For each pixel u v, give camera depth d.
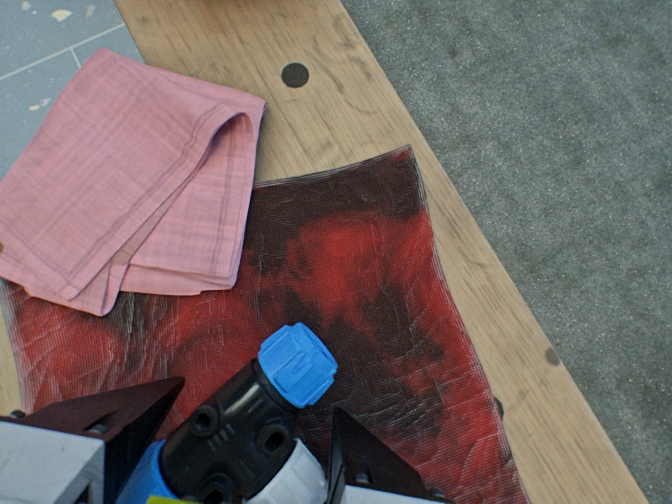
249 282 0.195
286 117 0.212
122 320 0.191
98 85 0.186
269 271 0.196
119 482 0.123
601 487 0.183
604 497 0.182
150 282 0.189
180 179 0.190
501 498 0.180
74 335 0.189
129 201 0.185
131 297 0.193
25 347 0.187
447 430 0.185
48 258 0.181
